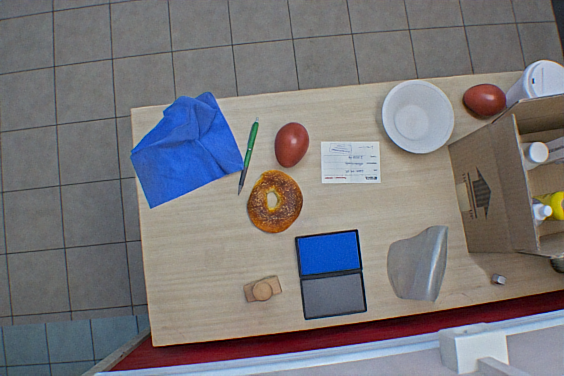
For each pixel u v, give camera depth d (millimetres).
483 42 1848
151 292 941
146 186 962
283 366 745
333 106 995
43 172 1733
